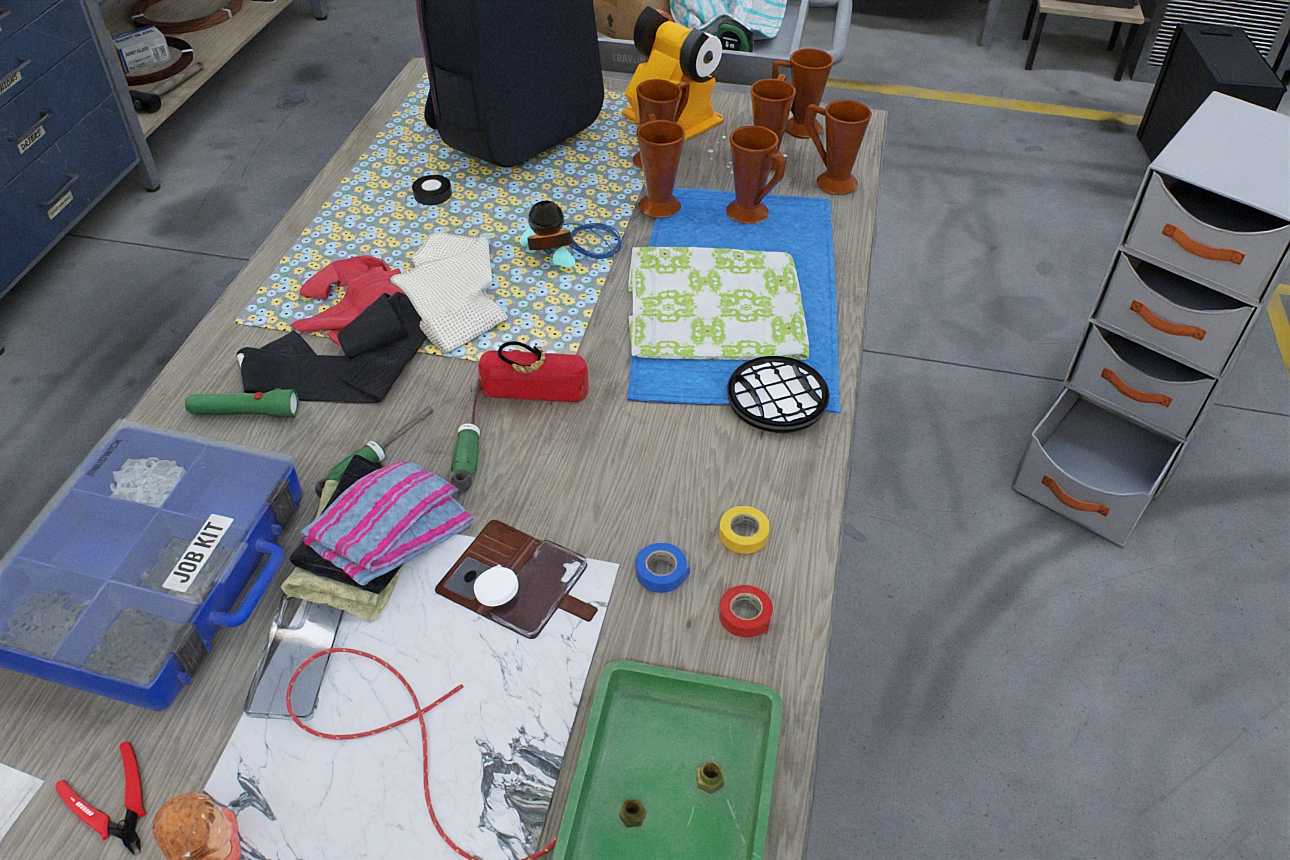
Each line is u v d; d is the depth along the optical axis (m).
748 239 1.746
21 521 2.331
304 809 1.057
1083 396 2.623
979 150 3.474
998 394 2.652
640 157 1.893
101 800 1.061
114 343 2.757
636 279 1.656
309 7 4.203
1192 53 3.142
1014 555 2.294
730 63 2.156
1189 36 3.178
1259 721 2.011
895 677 2.079
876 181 1.883
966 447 2.521
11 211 2.677
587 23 1.831
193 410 1.437
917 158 3.432
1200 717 2.018
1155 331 2.168
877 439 2.537
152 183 3.234
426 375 1.514
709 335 1.561
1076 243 3.113
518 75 1.761
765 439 1.432
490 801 1.066
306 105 3.643
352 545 1.227
